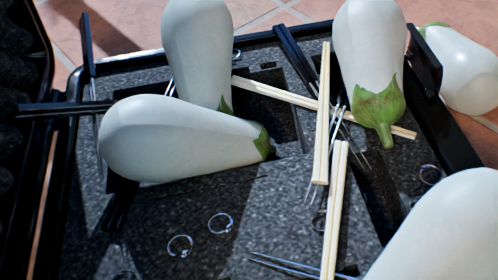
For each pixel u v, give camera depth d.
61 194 0.437
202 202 0.433
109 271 0.390
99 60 0.574
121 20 0.773
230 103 0.518
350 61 0.476
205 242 0.404
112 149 0.403
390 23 0.489
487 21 0.721
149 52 0.580
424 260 0.306
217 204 0.431
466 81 0.538
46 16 0.793
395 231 0.454
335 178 0.432
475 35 0.699
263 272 0.383
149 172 0.409
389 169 0.448
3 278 0.365
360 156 0.469
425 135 0.478
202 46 0.500
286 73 0.553
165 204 0.433
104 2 0.815
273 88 0.530
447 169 0.441
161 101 0.423
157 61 0.582
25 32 0.499
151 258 0.396
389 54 0.470
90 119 0.516
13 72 0.463
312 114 0.504
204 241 0.405
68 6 0.811
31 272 0.469
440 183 0.341
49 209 0.425
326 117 0.480
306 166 0.456
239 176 0.451
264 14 0.765
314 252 0.393
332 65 0.590
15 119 0.405
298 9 0.770
